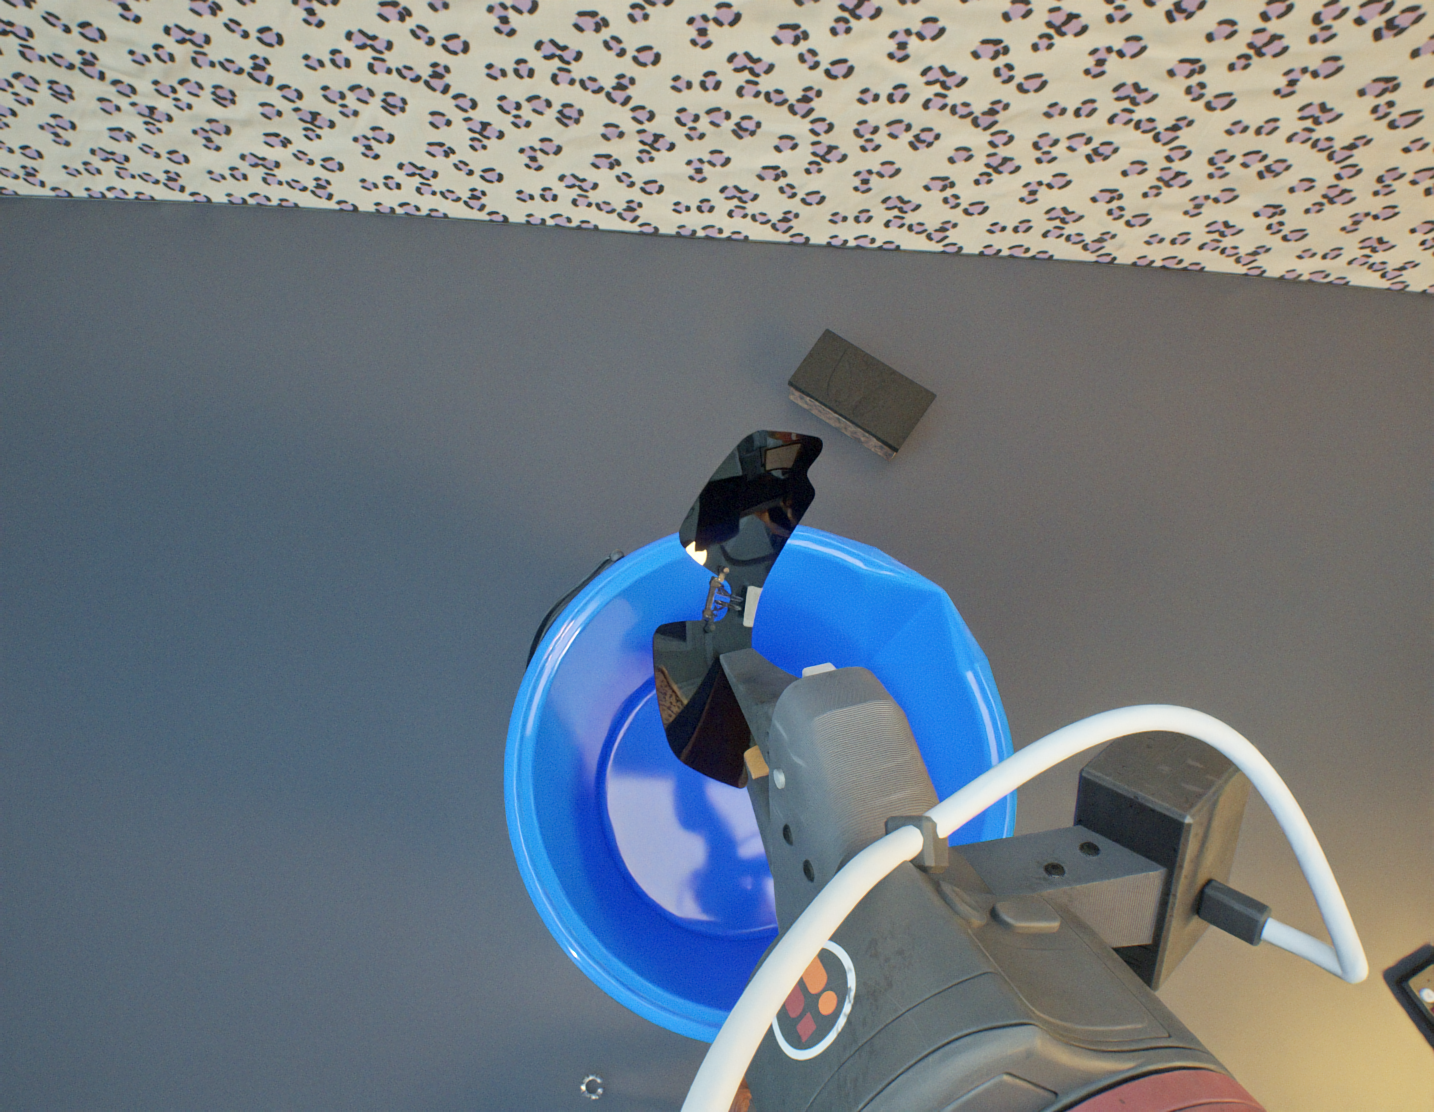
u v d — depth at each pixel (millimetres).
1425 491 842
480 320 886
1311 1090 692
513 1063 695
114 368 867
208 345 875
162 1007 703
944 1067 165
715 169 825
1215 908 273
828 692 272
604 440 850
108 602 799
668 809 744
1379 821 753
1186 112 723
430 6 685
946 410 862
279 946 718
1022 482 841
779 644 722
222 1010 703
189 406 855
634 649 650
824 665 288
